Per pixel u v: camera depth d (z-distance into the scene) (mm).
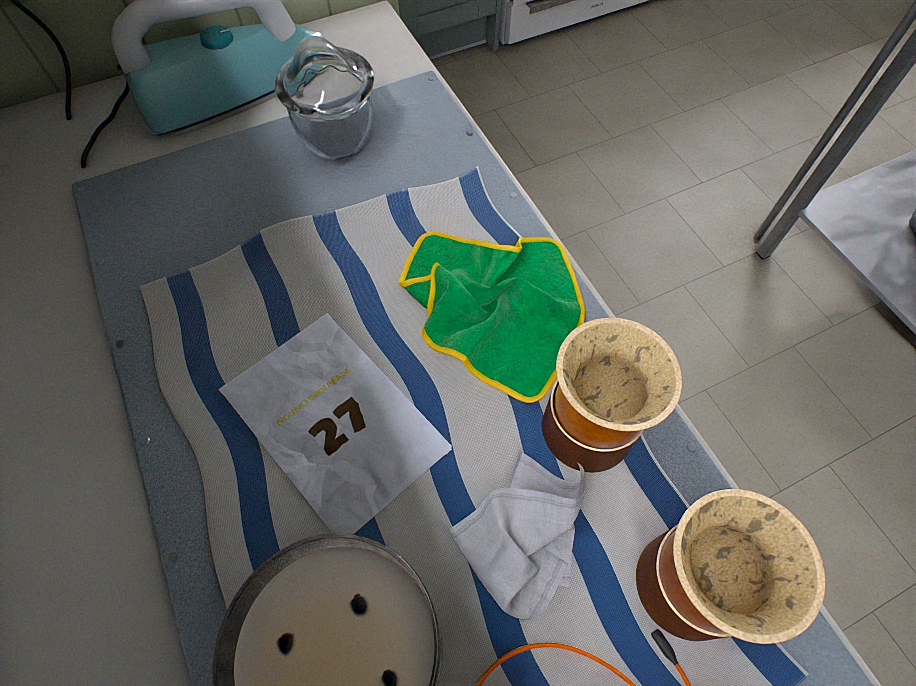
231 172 751
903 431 1557
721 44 2321
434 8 2040
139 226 708
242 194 733
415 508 550
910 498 1473
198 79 765
